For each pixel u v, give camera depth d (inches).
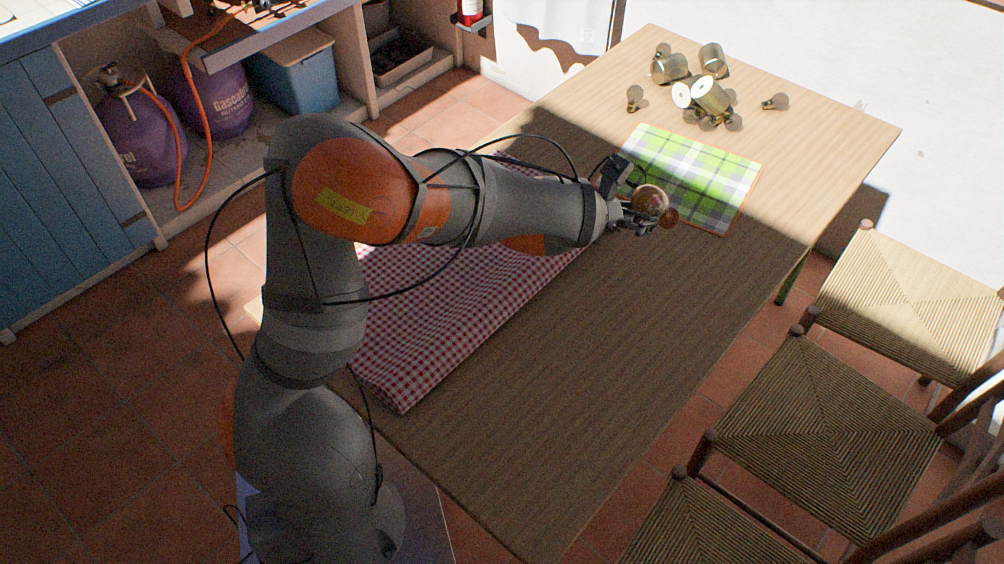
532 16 104.35
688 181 64.15
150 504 73.54
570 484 45.05
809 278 94.62
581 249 57.53
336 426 37.39
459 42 123.45
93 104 103.37
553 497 44.47
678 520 55.16
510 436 47.26
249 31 89.88
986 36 68.45
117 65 94.86
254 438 36.55
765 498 74.31
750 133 69.00
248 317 89.82
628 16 96.46
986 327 67.65
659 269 57.19
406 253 57.74
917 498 74.35
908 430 60.35
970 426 75.19
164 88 110.78
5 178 75.36
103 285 93.21
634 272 56.97
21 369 84.45
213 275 94.46
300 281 33.11
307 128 30.98
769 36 84.05
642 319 53.82
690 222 60.66
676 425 79.96
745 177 64.56
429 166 32.88
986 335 67.11
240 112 106.25
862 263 73.02
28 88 72.41
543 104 71.96
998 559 70.17
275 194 32.36
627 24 97.39
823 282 94.16
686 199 62.57
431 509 51.35
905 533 49.23
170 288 92.93
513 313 53.39
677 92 71.11
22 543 70.76
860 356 86.31
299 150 30.24
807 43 81.33
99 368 84.62
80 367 84.69
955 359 65.24
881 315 68.59
